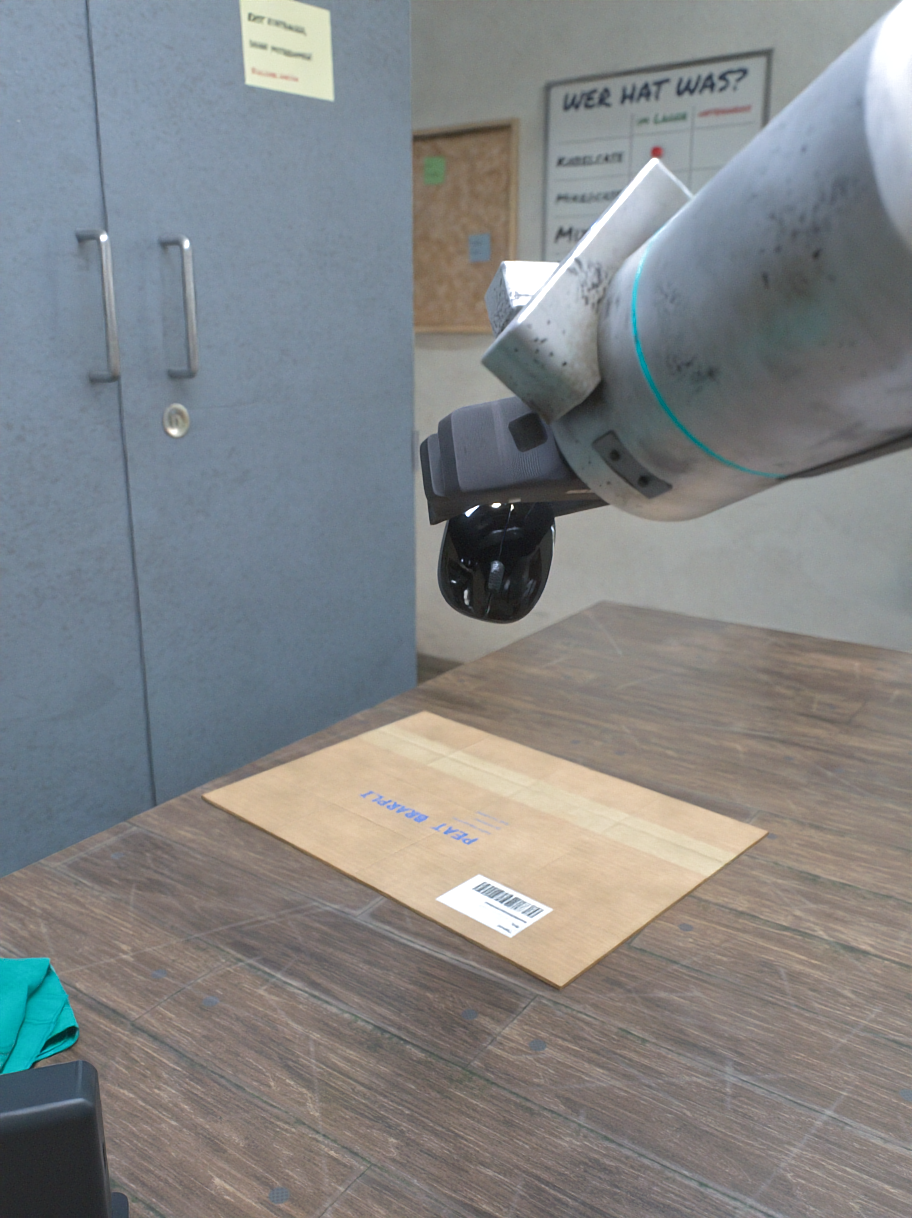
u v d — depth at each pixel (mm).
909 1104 589
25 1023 643
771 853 866
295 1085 603
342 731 1123
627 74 2750
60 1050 630
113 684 1163
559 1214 516
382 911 781
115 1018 661
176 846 877
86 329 1064
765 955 727
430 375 3350
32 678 1077
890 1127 572
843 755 1062
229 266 1203
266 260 1248
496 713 1175
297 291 1298
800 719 1158
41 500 1053
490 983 696
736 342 288
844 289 250
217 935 750
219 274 1193
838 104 242
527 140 2972
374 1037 643
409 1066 618
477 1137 565
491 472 445
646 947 736
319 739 1101
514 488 445
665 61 2696
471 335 3226
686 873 828
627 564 3084
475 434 448
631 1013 666
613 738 1105
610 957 724
